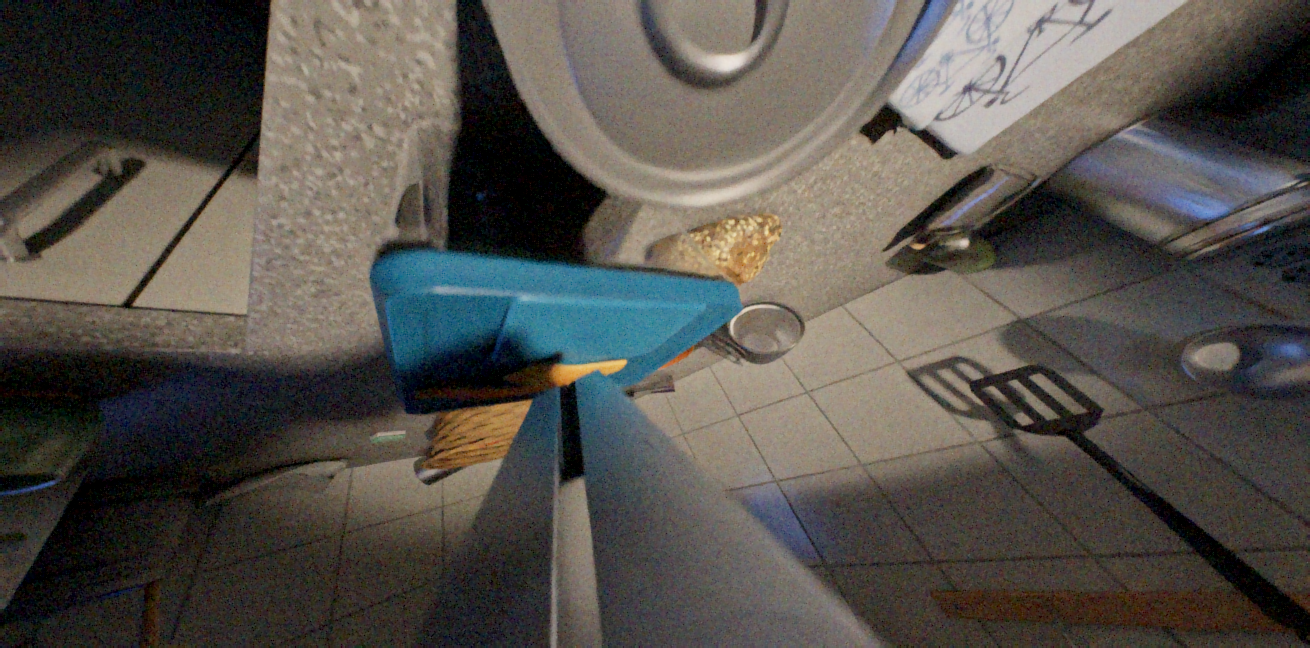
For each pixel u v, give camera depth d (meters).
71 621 0.382
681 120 0.061
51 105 0.265
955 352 0.431
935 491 0.417
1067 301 0.376
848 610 0.450
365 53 0.103
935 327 0.450
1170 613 0.293
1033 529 0.359
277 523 0.524
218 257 0.265
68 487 0.301
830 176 0.224
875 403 0.478
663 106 0.057
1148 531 0.313
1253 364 0.278
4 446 0.176
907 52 0.060
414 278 0.067
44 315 0.179
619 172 0.067
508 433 0.388
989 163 0.265
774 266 0.329
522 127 0.138
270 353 0.231
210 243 0.268
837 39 0.055
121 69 0.323
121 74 0.319
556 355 0.115
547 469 0.051
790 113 0.066
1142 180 0.267
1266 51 0.231
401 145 0.131
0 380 0.185
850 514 0.470
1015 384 0.390
